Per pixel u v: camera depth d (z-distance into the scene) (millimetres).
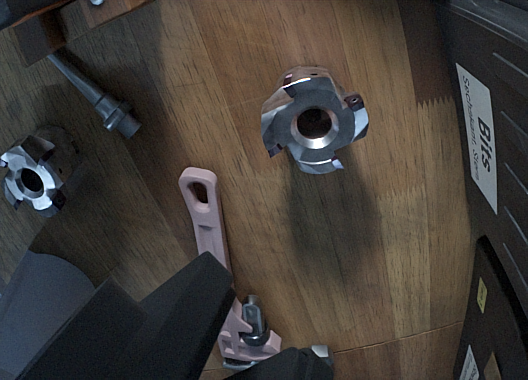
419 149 284
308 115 271
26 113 267
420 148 283
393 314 395
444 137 277
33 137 248
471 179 270
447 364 468
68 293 336
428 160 289
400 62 246
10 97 258
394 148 284
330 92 212
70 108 267
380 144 282
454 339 431
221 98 264
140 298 385
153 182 303
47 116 270
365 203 312
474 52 183
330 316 395
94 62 247
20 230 338
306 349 59
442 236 333
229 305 52
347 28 235
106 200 314
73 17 191
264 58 248
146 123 275
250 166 294
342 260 348
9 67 244
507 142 180
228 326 375
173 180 302
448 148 282
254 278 362
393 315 396
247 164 293
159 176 300
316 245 338
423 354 447
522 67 134
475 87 201
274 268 355
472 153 248
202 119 273
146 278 367
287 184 303
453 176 297
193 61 249
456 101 249
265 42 242
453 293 378
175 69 252
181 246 341
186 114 271
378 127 274
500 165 200
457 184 301
